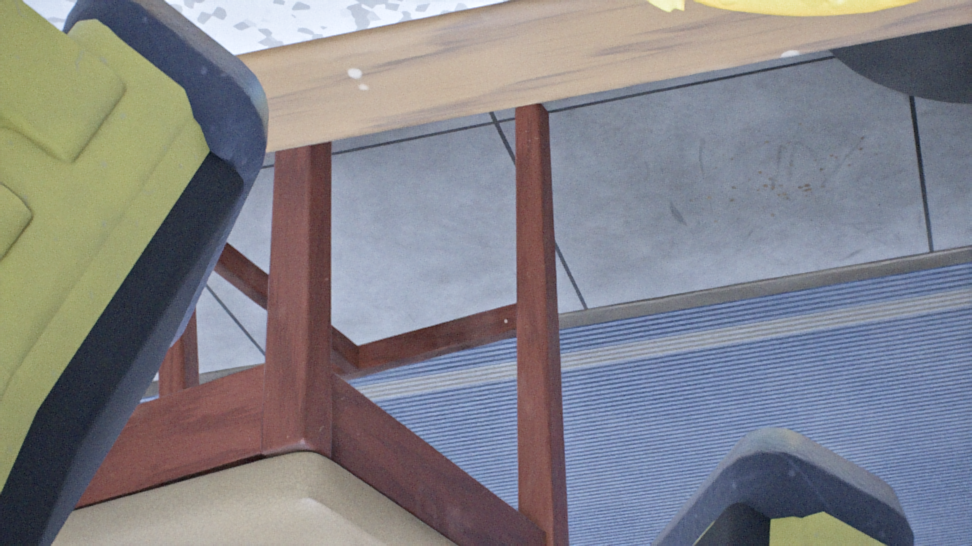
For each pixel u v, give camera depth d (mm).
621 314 2121
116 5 109
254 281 1593
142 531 1276
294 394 1247
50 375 96
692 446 2457
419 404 2323
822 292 2095
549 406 1618
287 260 1291
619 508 2639
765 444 117
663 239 1983
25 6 105
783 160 1853
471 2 266
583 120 1782
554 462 1602
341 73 279
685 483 2566
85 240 100
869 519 117
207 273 119
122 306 100
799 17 270
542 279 1665
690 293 2085
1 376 93
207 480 1261
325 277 1300
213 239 108
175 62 109
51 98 103
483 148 1820
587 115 1774
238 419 1279
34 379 95
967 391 2331
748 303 2113
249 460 1270
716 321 2149
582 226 1955
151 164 105
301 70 278
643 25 271
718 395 2323
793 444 117
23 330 95
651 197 1908
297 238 1293
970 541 2788
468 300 2090
